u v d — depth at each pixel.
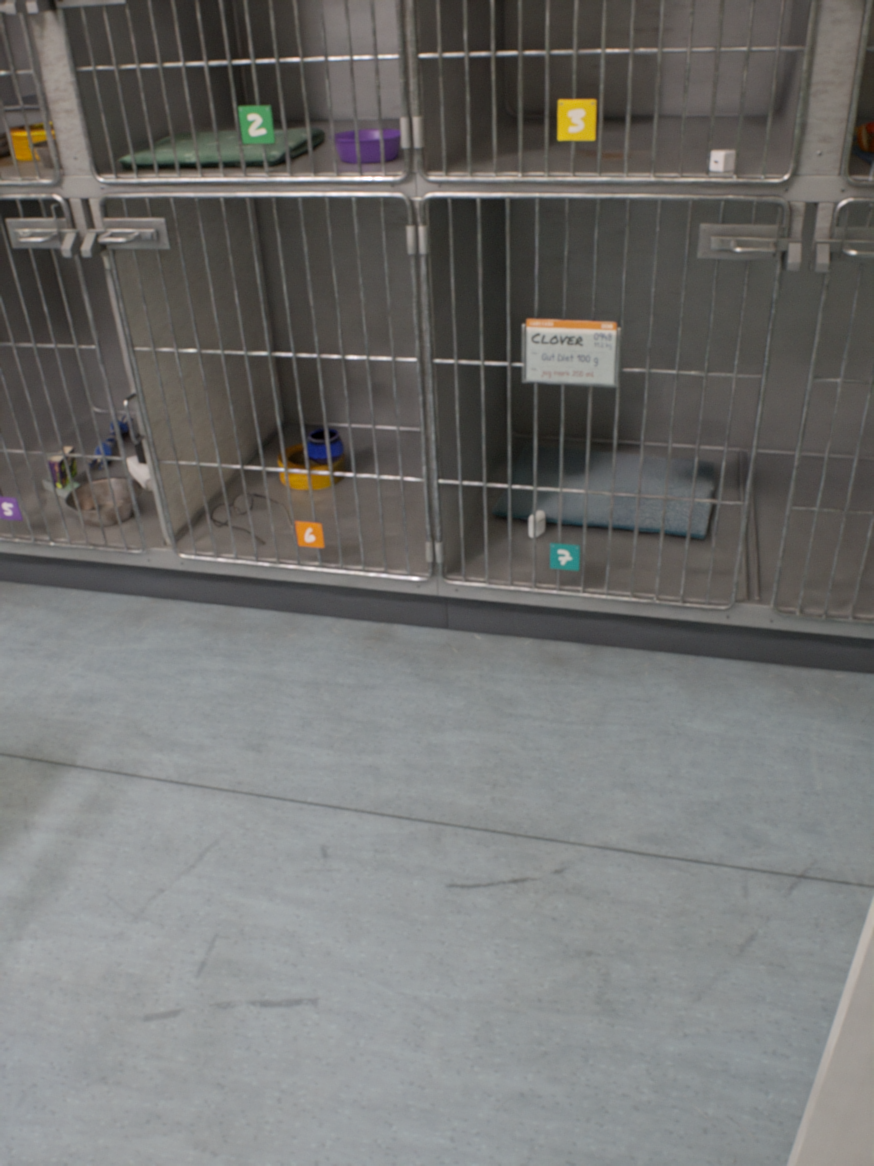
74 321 2.631
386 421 2.570
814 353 1.520
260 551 2.059
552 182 1.478
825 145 1.372
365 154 1.641
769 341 1.527
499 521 2.127
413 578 1.941
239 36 2.136
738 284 2.171
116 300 1.804
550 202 2.173
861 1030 0.854
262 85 2.182
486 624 2.057
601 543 2.029
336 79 2.138
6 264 2.361
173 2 1.464
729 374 1.578
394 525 2.131
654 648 1.988
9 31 2.247
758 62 1.929
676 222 2.132
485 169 1.565
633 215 2.146
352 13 2.058
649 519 2.063
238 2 2.098
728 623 1.839
